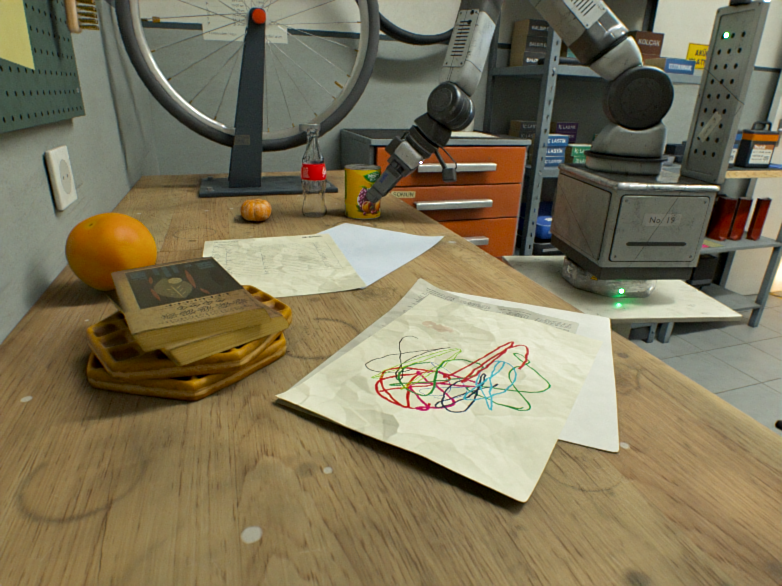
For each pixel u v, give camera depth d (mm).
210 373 415
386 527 296
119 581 256
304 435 374
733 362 2276
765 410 1919
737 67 816
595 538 292
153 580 258
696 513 311
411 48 1969
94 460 340
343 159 1997
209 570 265
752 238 2468
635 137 916
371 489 325
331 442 367
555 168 1902
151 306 425
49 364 455
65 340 499
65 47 726
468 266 752
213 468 338
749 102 2640
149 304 429
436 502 316
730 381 2118
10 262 536
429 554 280
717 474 345
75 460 339
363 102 1990
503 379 448
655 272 937
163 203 1096
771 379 2140
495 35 2020
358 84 1261
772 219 2881
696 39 2380
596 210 921
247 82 1143
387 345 506
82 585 253
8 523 287
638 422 400
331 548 281
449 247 842
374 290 651
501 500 319
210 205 1089
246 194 1187
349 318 569
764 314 2813
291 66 1854
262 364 458
